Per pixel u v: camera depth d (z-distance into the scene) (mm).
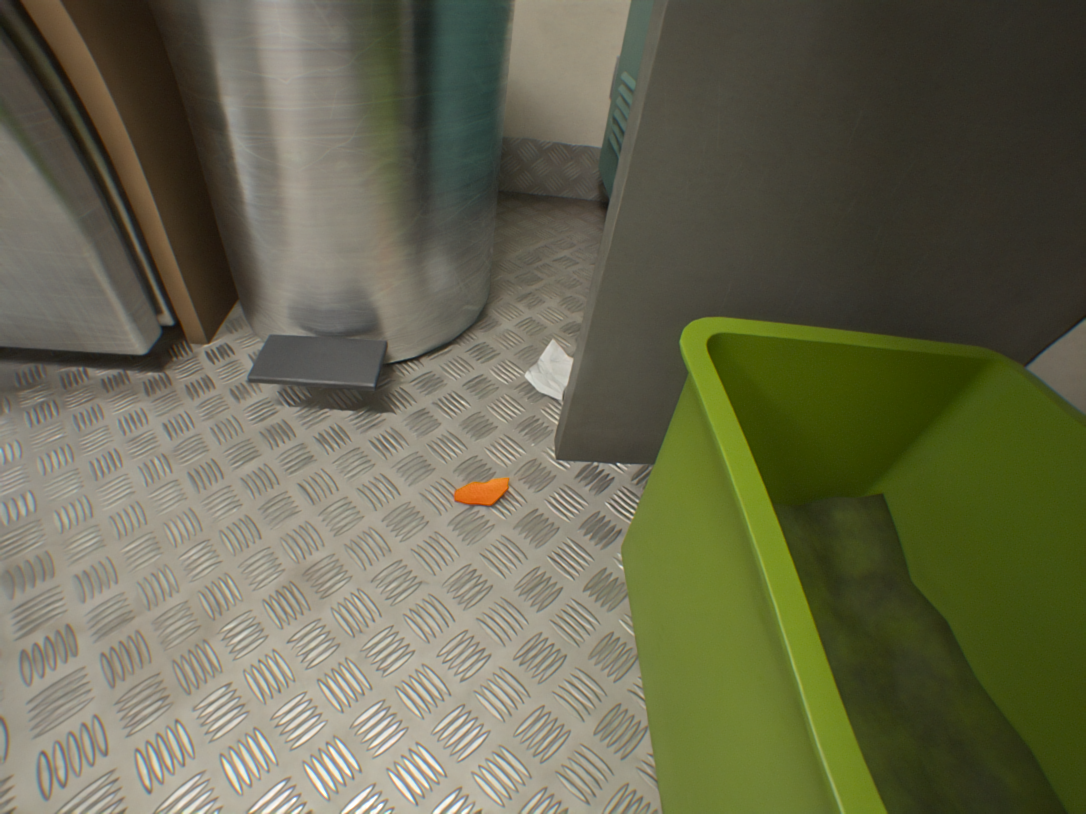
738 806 203
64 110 363
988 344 410
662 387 447
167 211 464
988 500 338
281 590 389
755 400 345
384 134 394
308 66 334
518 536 458
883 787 269
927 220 317
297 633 366
